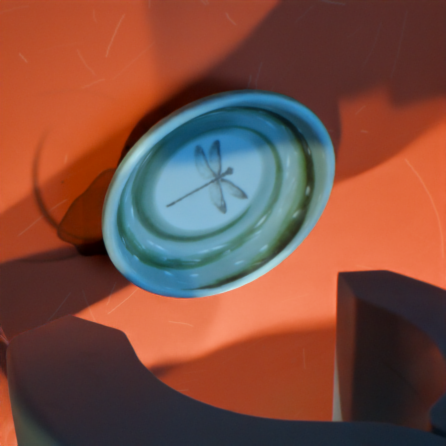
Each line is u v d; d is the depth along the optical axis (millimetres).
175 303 410
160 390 154
